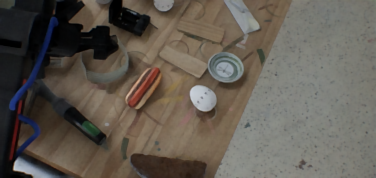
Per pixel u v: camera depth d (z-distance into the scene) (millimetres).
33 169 1150
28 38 685
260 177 1957
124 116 1178
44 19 767
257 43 1347
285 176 1972
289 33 2377
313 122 2124
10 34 686
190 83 1251
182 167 1112
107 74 1186
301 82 2230
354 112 2177
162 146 1148
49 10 773
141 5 1369
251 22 1367
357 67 2317
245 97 1248
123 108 1189
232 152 2001
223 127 1194
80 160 1105
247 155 2002
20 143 1109
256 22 1374
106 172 1097
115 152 1126
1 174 672
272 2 1436
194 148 1155
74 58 1249
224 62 1288
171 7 1378
